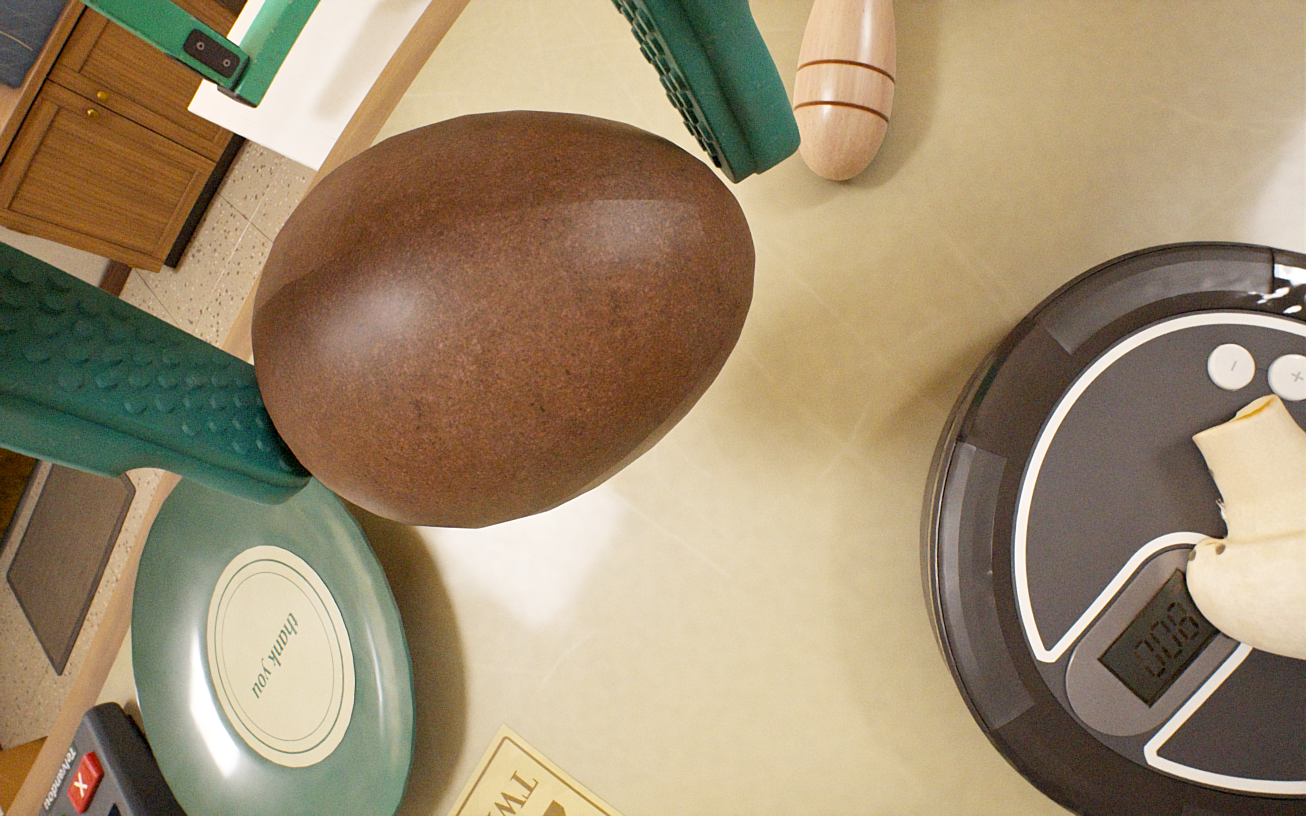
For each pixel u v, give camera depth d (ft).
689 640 0.559
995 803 0.453
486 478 0.232
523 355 0.205
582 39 0.691
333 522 0.652
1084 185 0.501
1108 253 0.488
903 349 0.537
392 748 0.593
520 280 0.201
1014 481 0.410
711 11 0.183
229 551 0.740
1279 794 0.324
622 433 0.238
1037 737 0.377
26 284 0.202
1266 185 0.448
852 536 0.529
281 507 0.698
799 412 0.558
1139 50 0.496
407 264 0.201
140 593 0.740
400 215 0.205
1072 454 0.400
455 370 0.205
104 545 5.393
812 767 0.507
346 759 0.640
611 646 0.581
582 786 0.568
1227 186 0.458
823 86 0.499
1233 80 0.466
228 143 5.351
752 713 0.531
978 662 0.401
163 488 0.830
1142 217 0.481
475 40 0.744
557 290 0.202
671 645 0.563
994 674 0.395
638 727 0.561
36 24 3.569
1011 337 0.430
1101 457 0.393
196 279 5.409
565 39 0.699
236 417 0.276
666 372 0.227
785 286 0.578
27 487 6.063
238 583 0.727
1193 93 0.476
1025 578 0.399
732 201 0.239
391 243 0.203
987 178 0.531
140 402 0.227
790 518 0.548
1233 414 0.365
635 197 0.210
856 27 0.482
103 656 0.840
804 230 0.579
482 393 0.209
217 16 4.458
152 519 0.832
